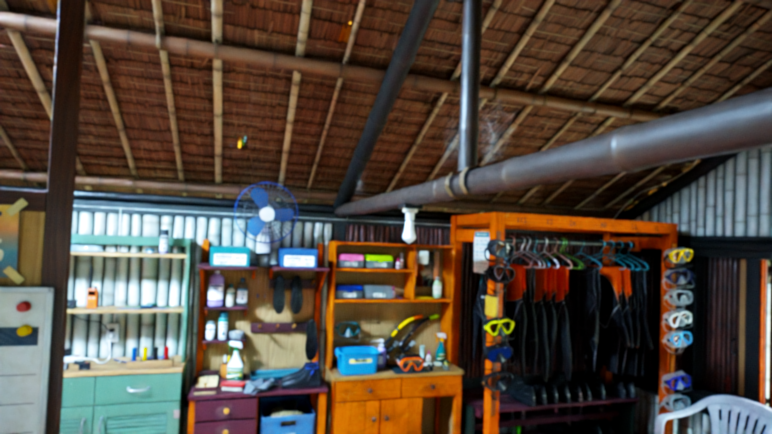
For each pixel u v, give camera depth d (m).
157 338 3.207
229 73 2.513
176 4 2.119
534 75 2.736
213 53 2.258
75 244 3.083
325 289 3.563
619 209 4.484
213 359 3.285
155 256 3.003
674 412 3.323
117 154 3.042
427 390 3.357
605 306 3.746
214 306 3.207
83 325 3.077
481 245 3.331
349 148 3.223
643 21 2.471
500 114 3.045
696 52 2.722
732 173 3.448
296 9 2.203
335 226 3.585
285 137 3.018
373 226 3.685
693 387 3.643
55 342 1.115
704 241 3.581
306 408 3.414
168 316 3.242
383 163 3.415
